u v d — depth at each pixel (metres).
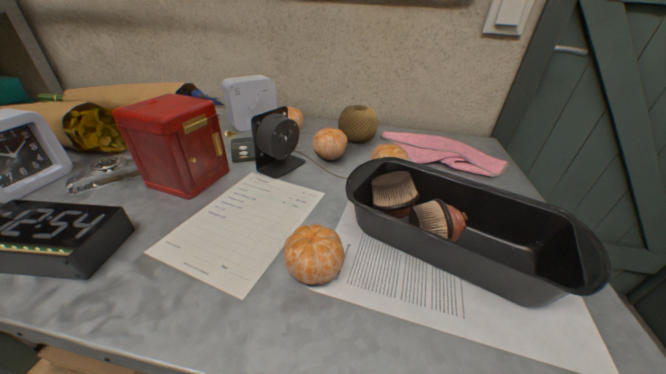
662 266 1.092
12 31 0.750
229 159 0.506
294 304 0.266
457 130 0.681
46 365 0.734
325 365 0.222
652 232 1.010
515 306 0.274
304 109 0.726
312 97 0.703
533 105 0.852
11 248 0.274
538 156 0.945
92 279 0.278
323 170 0.486
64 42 0.741
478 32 0.553
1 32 0.759
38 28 0.730
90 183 0.416
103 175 0.443
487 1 0.520
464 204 0.363
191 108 0.363
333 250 0.262
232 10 0.616
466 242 0.347
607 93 0.776
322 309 0.263
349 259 0.317
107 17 0.678
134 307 0.255
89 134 0.459
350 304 0.269
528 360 0.231
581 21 0.707
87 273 0.275
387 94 0.662
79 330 0.235
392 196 0.337
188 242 0.326
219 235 0.339
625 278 1.191
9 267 0.269
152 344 0.229
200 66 0.710
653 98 0.776
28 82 0.847
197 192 0.406
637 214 0.995
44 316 0.243
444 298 0.279
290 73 0.676
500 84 0.601
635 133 0.823
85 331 0.234
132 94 0.578
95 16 0.682
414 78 0.629
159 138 0.341
